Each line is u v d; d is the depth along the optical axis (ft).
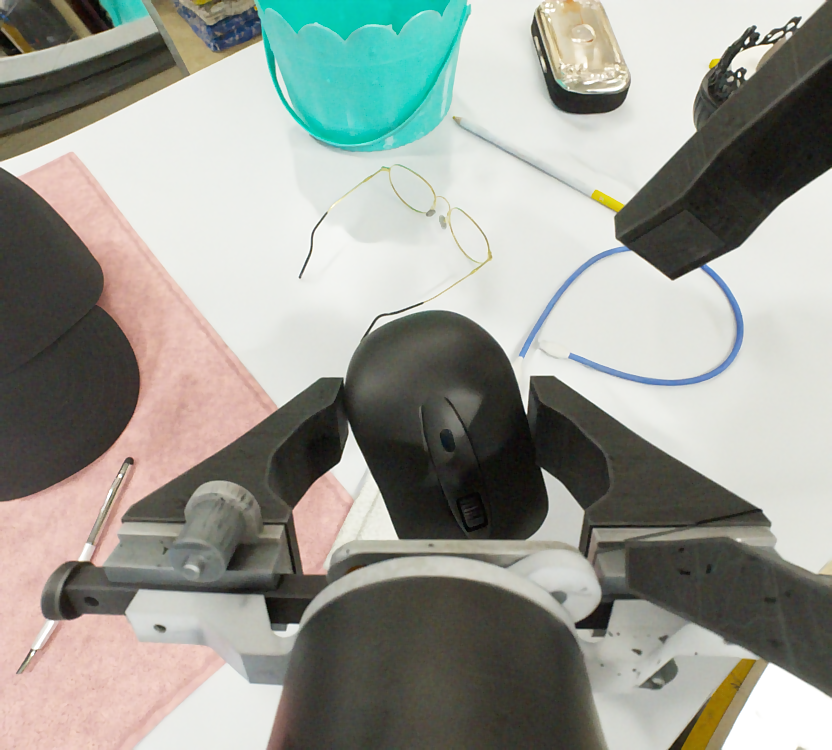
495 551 0.294
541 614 0.263
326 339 1.271
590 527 0.365
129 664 0.965
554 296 1.286
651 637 0.305
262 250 1.398
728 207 0.388
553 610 0.275
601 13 1.649
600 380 1.199
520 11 1.849
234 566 0.349
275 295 1.333
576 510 1.073
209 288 1.349
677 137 1.539
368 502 1.061
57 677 0.963
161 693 0.943
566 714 0.216
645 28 1.780
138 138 1.619
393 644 0.230
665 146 1.523
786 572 0.227
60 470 1.098
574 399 0.534
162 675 0.956
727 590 0.245
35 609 1.014
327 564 1.009
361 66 1.258
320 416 0.533
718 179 0.374
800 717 1.533
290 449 0.491
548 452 0.543
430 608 0.245
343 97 1.358
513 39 1.774
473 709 0.201
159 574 0.352
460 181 1.483
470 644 0.228
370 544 0.303
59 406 1.059
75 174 1.549
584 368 1.214
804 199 1.418
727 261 1.334
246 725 0.923
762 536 0.347
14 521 1.092
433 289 1.325
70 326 1.077
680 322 1.259
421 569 0.268
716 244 0.412
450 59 1.363
